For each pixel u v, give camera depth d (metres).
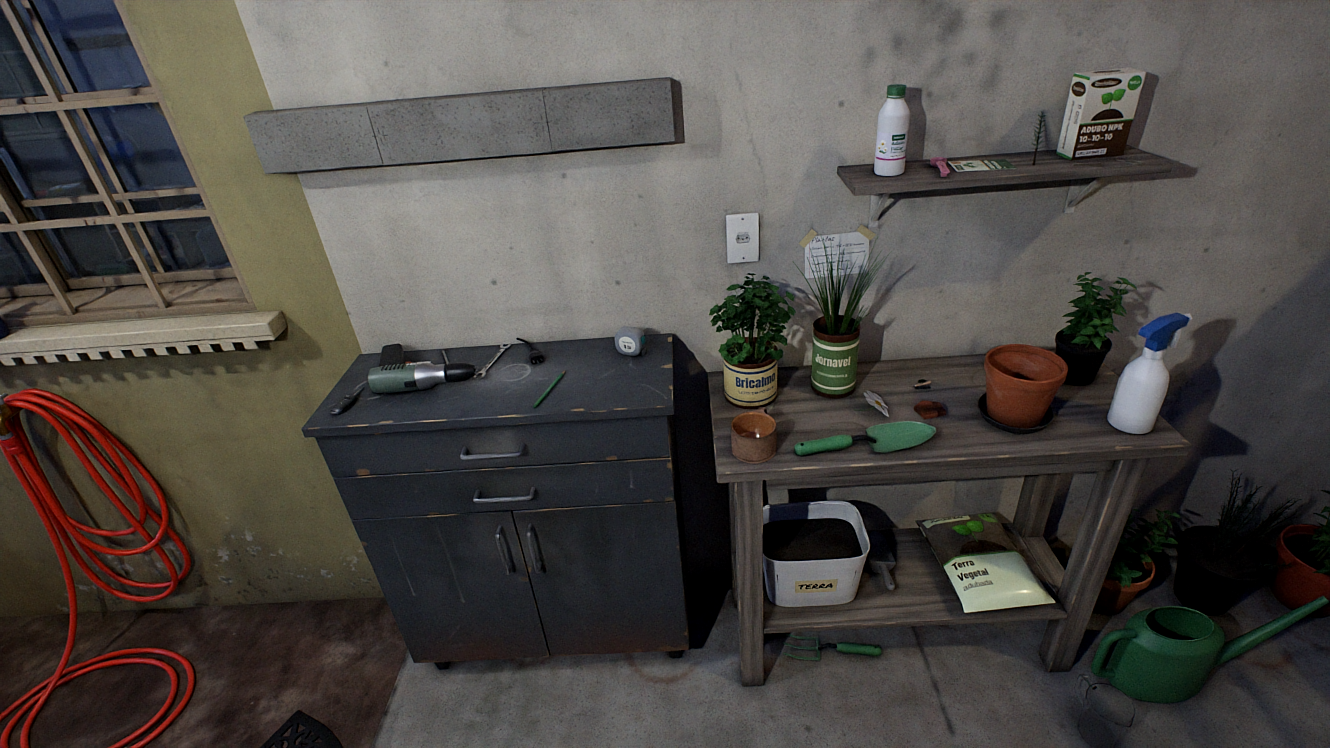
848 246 1.568
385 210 1.525
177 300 1.681
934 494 1.967
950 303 1.646
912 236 1.556
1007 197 1.509
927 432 1.420
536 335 1.693
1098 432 1.404
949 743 1.663
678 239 1.561
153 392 1.783
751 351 1.575
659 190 1.501
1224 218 1.534
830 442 1.396
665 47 1.350
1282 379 1.759
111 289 1.783
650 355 1.583
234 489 1.959
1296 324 1.675
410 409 1.463
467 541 1.615
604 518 1.576
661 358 1.567
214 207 1.522
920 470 1.383
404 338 1.697
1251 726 1.642
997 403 1.419
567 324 1.676
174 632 2.141
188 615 2.196
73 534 1.854
